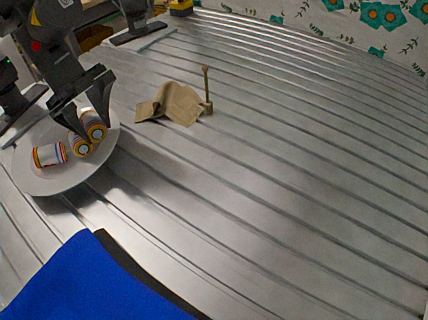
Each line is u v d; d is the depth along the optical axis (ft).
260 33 2.445
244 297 0.961
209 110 1.567
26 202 1.182
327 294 0.935
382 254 1.029
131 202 1.206
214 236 1.106
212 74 1.904
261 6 2.602
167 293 0.881
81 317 0.790
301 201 1.216
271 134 1.523
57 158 1.242
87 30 5.499
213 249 1.068
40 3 0.630
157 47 2.235
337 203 1.206
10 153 1.411
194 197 1.274
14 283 0.903
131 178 1.295
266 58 2.082
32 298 0.757
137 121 1.555
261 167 1.344
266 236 1.139
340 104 1.726
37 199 1.197
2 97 1.420
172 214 1.213
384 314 0.859
